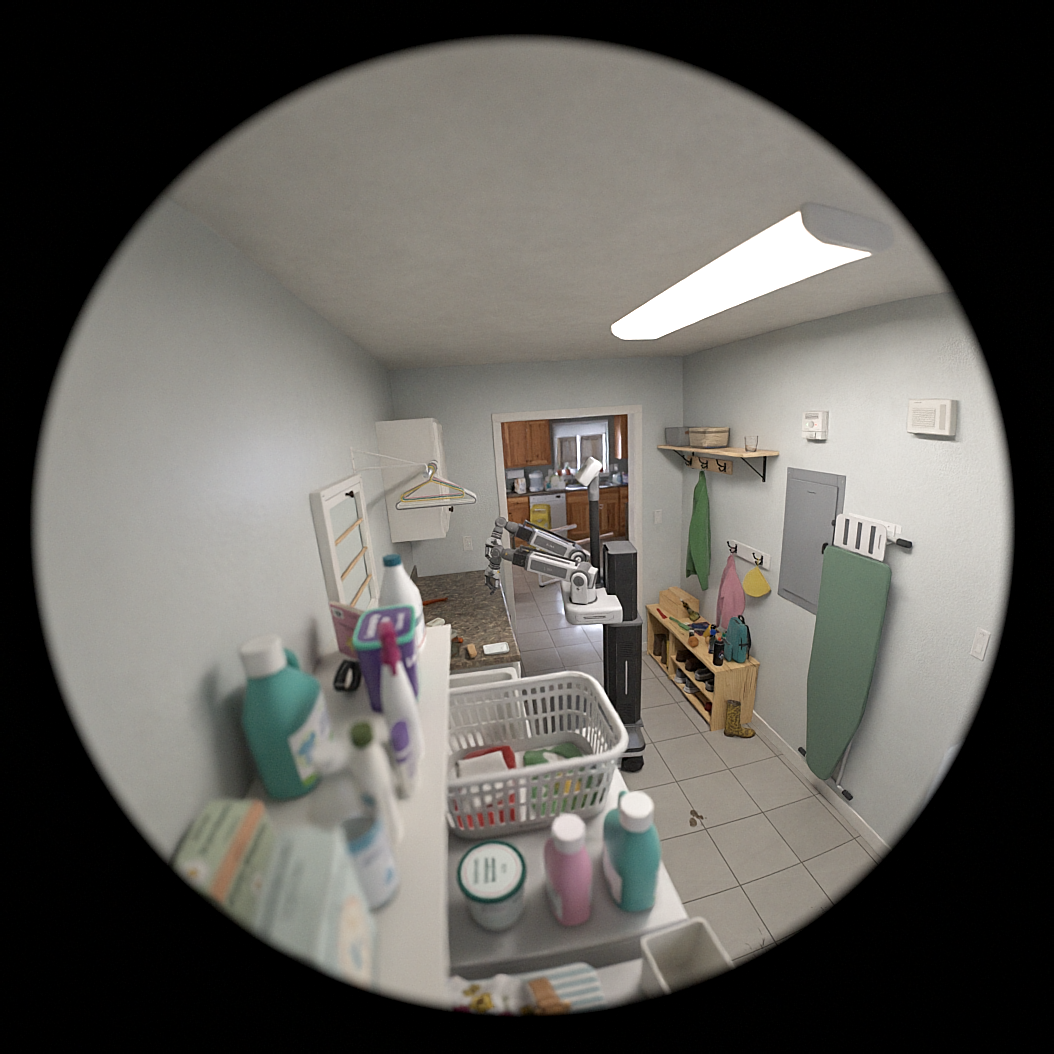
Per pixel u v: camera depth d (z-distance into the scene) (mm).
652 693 3104
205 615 650
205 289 697
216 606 686
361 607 1613
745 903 1550
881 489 1655
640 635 2306
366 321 1573
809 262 919
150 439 549
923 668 1484
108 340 455
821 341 1869
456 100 473
